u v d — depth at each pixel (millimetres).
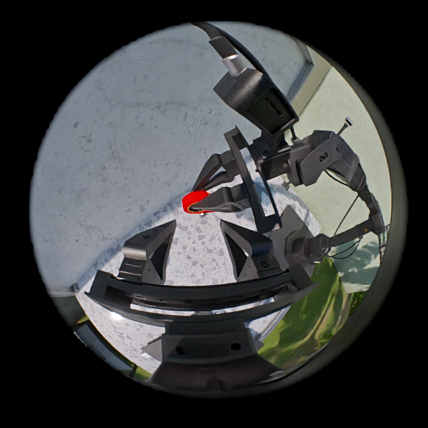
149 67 53
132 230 377
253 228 510
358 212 792
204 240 438
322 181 1119
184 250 404
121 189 220
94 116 57
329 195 1122
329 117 570
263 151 94
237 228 108
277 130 56
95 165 121
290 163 103
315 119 726
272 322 323
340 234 259
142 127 151
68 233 110
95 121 66
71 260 131
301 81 203
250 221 521
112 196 207
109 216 234
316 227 637
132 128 136
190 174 422
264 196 601
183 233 429
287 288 62
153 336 213
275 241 469
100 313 163
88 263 224
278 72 161
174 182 385
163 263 91
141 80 68
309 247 400
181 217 452
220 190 125
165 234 99
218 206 128
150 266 66
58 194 60
